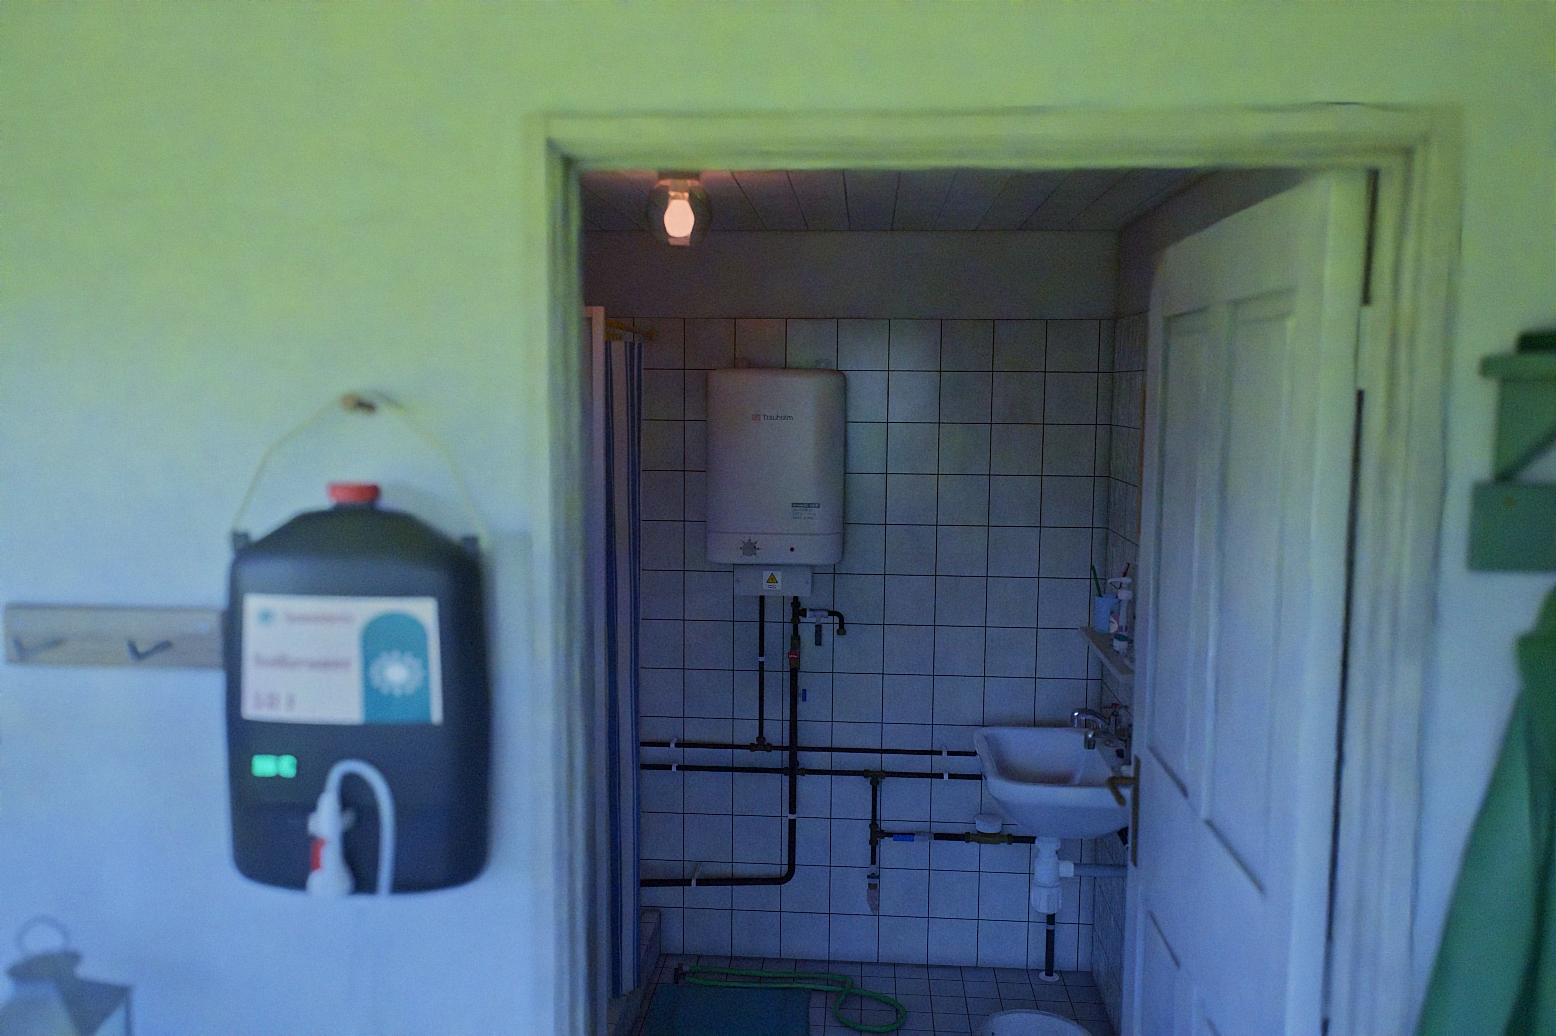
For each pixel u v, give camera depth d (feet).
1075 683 12.051
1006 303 11.749
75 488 4.706
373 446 4.603
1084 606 11.967
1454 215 4.201
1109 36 4.260
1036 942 12.351
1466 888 4.271
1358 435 5.868
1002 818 12.114
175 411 4.645
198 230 4.567
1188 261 6.638
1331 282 4.630
